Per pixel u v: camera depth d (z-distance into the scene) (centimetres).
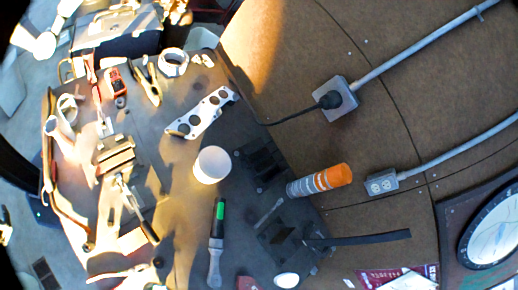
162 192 38.3
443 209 36.4
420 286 47.7
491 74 15.9
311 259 58.8
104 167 29.9
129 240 27.9
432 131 35.4
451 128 30.9
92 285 46.4
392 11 29.1
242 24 60.3
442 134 33.4
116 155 33.8
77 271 42.9
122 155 34.0
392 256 56.7
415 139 39.7
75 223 19.9
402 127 41.3
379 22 33.1
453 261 35.0
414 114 37.6
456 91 26.6
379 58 38.1
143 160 38.3
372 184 48.9
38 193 30.6
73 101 25.5
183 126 49.5
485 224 23.5
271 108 69.4
